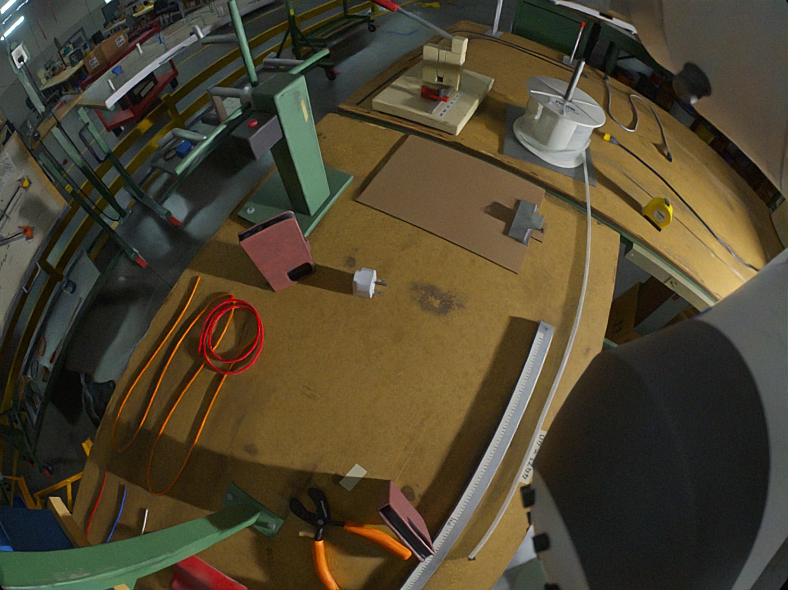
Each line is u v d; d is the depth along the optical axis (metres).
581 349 0.470
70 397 1.177
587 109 0.544
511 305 0.504
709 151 0.784
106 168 1.484
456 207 0.581
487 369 0.463
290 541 0.353
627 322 1.131
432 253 0.544
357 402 0.445
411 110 0.655
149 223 1.678
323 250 0.548
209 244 0.559
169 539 0.174
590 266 0.534
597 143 0.694
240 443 0.414
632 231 0.572
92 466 0.360
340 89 2.176
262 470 0.399
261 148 0.366
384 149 0.651
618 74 1.925
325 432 0.427
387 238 0.556
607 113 0.774
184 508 0.358
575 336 0.480
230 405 0.438
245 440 0.417
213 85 0.397
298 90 0.357
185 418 0.425
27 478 0.819
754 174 1.501
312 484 0.394
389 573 0.334
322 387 0.454
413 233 0.560
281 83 0.342
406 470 0.404
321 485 0.394
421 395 0.449
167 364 0.458
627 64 2.997
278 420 0.432
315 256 0.543
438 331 0.488
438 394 0.449
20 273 0.681
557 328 0.487
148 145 1.748
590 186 0.621
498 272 0.529
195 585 0.286
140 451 0.391
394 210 0.578
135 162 1.712
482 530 0.360
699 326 0.053
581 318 0.493
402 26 2.842
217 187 1.766
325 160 0.640
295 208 0.567
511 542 0.348
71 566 0.054
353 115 0.733
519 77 0.821
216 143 1.733
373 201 0.587
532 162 0.639
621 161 0.670
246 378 0.457
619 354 0.062
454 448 0.416
